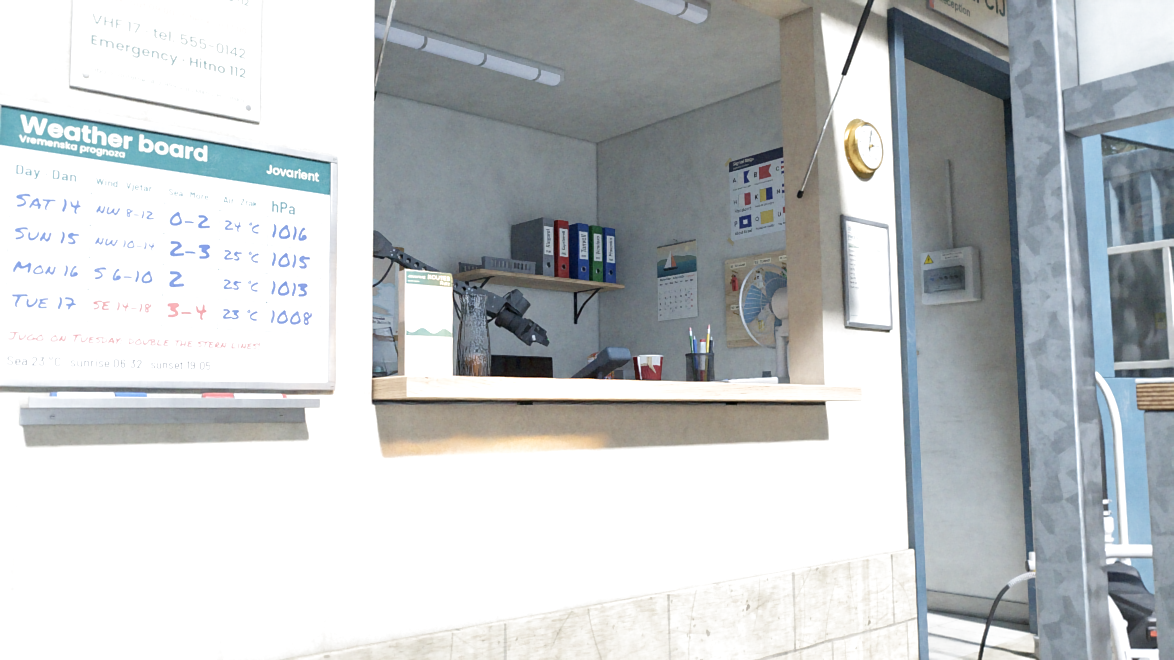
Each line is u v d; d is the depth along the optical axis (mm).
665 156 5438
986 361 3957
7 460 1402
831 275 2758
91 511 1469
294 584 1667
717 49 4425
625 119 5440
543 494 2031
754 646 2395
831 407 2712
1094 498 752
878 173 2956
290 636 1656
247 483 1627
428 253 5064
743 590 2384
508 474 1977
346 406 1755
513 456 1988
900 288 2972
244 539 1617
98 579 1469
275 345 1670
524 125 5528
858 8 2951
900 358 2960
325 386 1719
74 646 1441
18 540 1404
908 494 2919
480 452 1936
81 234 1483
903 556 2853
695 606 2271
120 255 1517
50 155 1463
